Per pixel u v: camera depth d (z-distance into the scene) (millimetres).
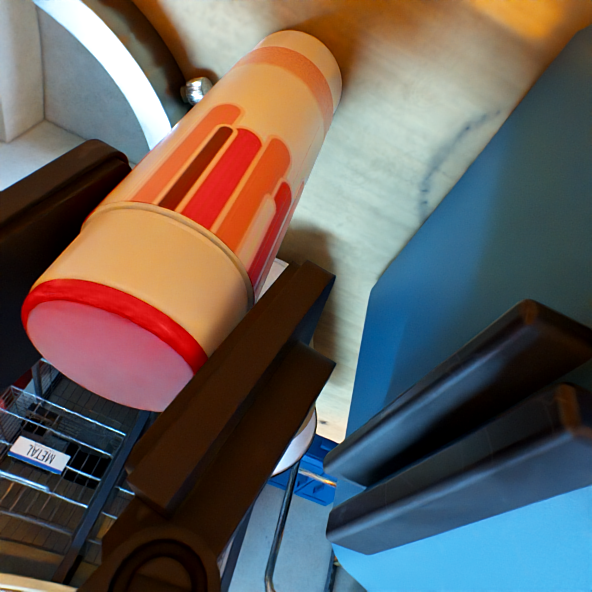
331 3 118
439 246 131
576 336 59
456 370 69
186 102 143
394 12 116
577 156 83
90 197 71
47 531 1497
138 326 54
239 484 54
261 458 56
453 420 78
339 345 224
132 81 127
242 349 56
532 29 112
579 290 67
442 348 102
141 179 69
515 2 109
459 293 105
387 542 89
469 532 76
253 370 54
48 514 1524
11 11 124
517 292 83
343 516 94
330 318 211
